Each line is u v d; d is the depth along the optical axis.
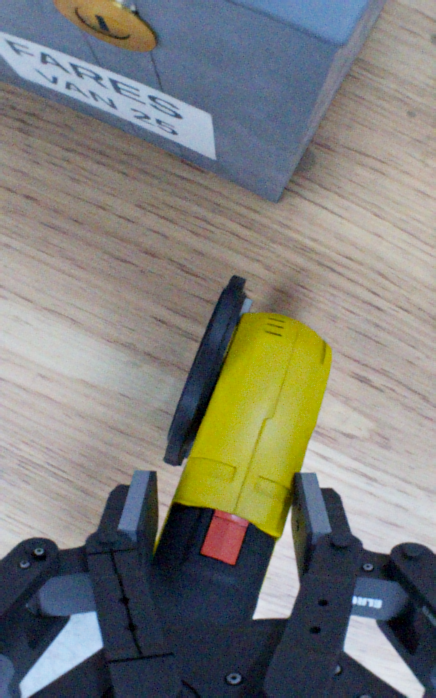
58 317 0.277
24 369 0.279
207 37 0.123
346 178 0.270
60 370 0.278
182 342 0.277
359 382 0.277
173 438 0.205
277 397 0.199
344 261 0.273
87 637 0.287
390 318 0.275
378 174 0.270
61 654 0.288
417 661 0.128
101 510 0.283
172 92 0.177
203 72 0.148
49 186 0.272
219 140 0.209
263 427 0.193
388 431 0.278
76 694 0.099
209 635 0.118
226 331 0.203
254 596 0.175
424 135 0.268
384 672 0.288
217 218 0.273
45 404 0.280
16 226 0.274
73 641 0.288
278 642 0.116
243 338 0.210
